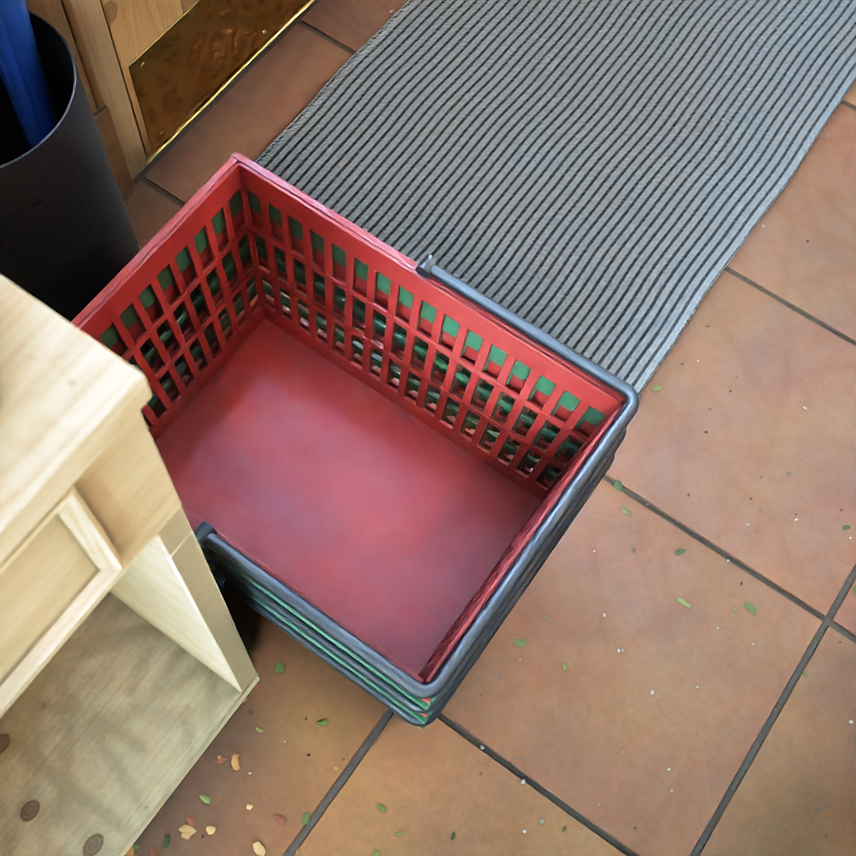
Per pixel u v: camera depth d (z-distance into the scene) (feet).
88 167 3.280
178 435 3.890
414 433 3.913
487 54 5.118
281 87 5.033
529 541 2.986
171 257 3.449
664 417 4.396
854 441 4.371
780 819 3.784
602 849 3.733
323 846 3.718
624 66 5.108
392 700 3.124
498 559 3.730
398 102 4.985
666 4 5.270
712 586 4.117
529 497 3.823
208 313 3.802
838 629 4.069
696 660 4.002
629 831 3.758
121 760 3.500
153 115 4.668
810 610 4.096
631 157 4.896
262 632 4.010
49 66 3.401
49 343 1.689
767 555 4.170
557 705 3.926
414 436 3.908
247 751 3.839
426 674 3.110
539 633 4.031
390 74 5.046
